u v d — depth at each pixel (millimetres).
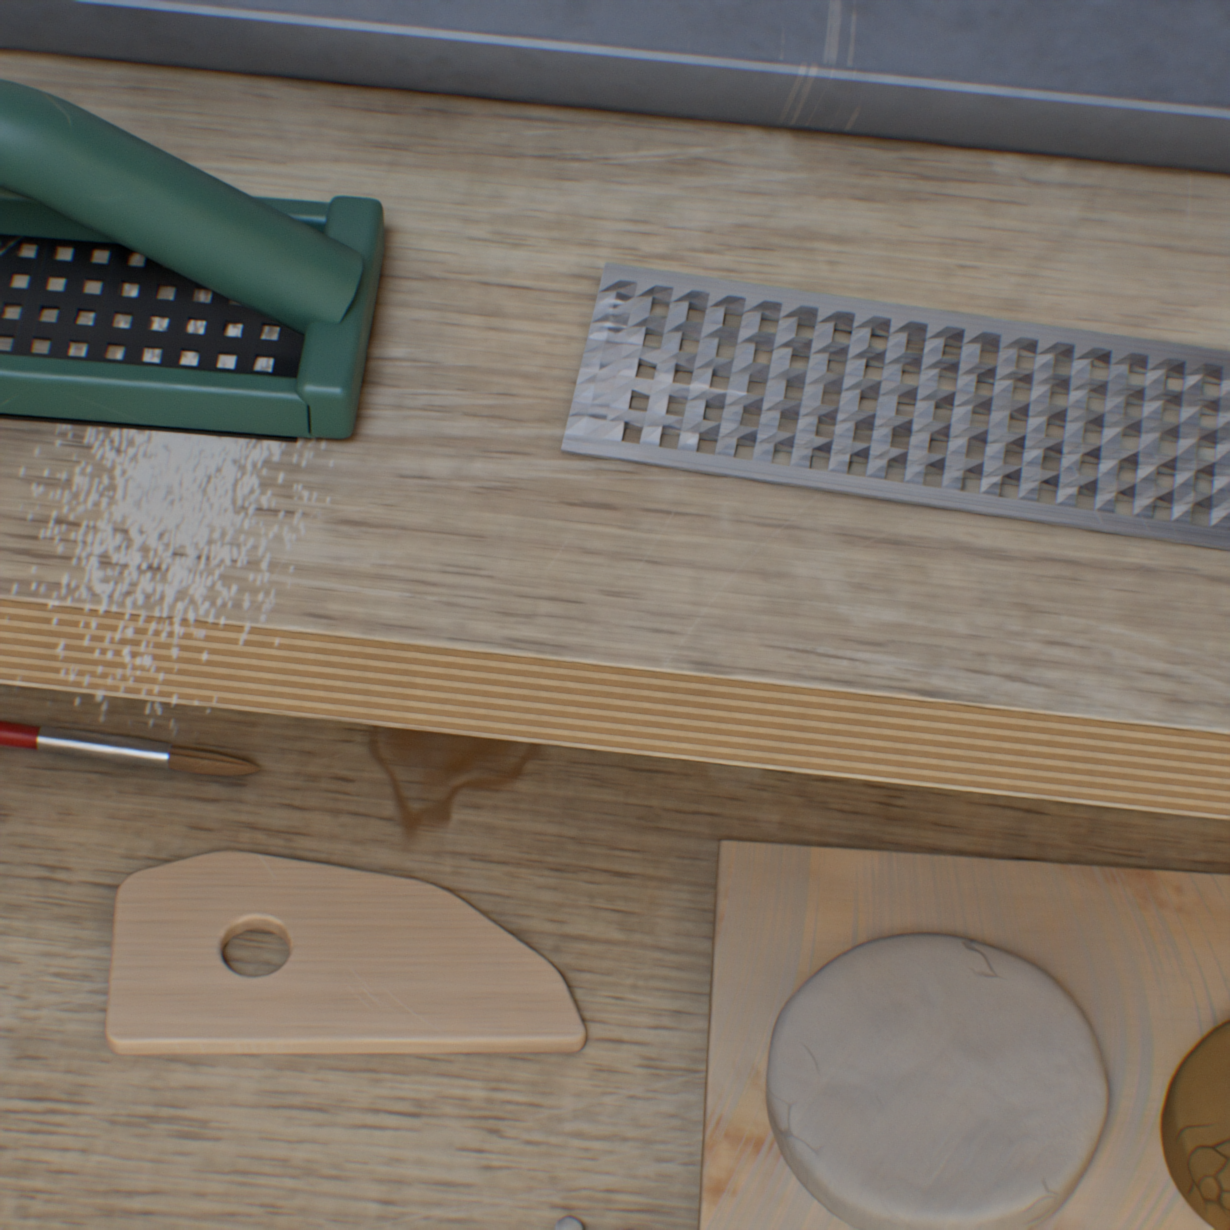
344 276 553
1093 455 558
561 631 535
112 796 846
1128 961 811
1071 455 558
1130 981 807
